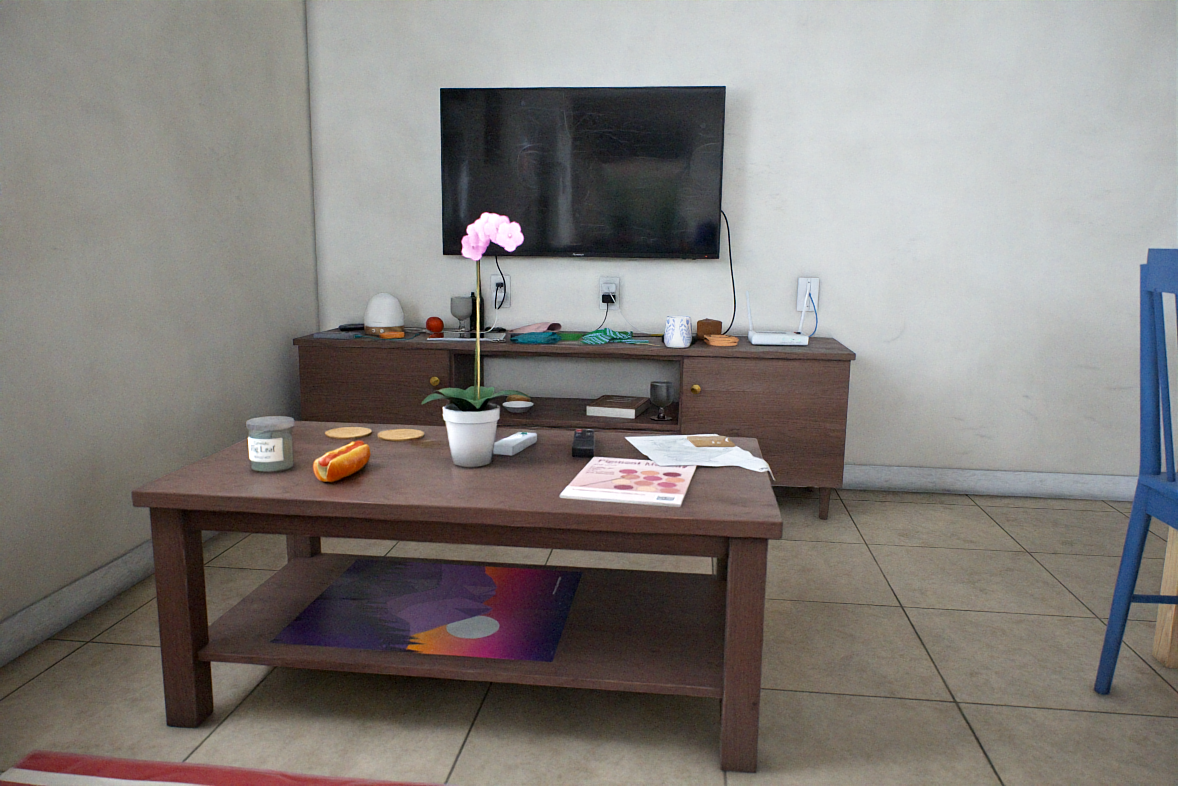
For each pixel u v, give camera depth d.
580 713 1.661
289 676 1.787
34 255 1.875
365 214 3.231
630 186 2.988
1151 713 1.685
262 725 1.608
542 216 3.041
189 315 2.462
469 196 3.059
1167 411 1.599
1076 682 1.801
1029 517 2.883
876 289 3.062
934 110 2.939
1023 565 2.452
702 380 2.751
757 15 2.953
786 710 1.680
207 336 2.557
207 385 2.566
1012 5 2.856
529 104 2.981
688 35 2.990
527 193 3.034
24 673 1.787
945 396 3.098
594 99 2.953
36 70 1.864
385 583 1.911
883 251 3.037
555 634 1.675
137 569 2.250
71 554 2.019
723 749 1.478
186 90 2.412
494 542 1.484
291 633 1.666
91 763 1.469
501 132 3.008
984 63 2.896
